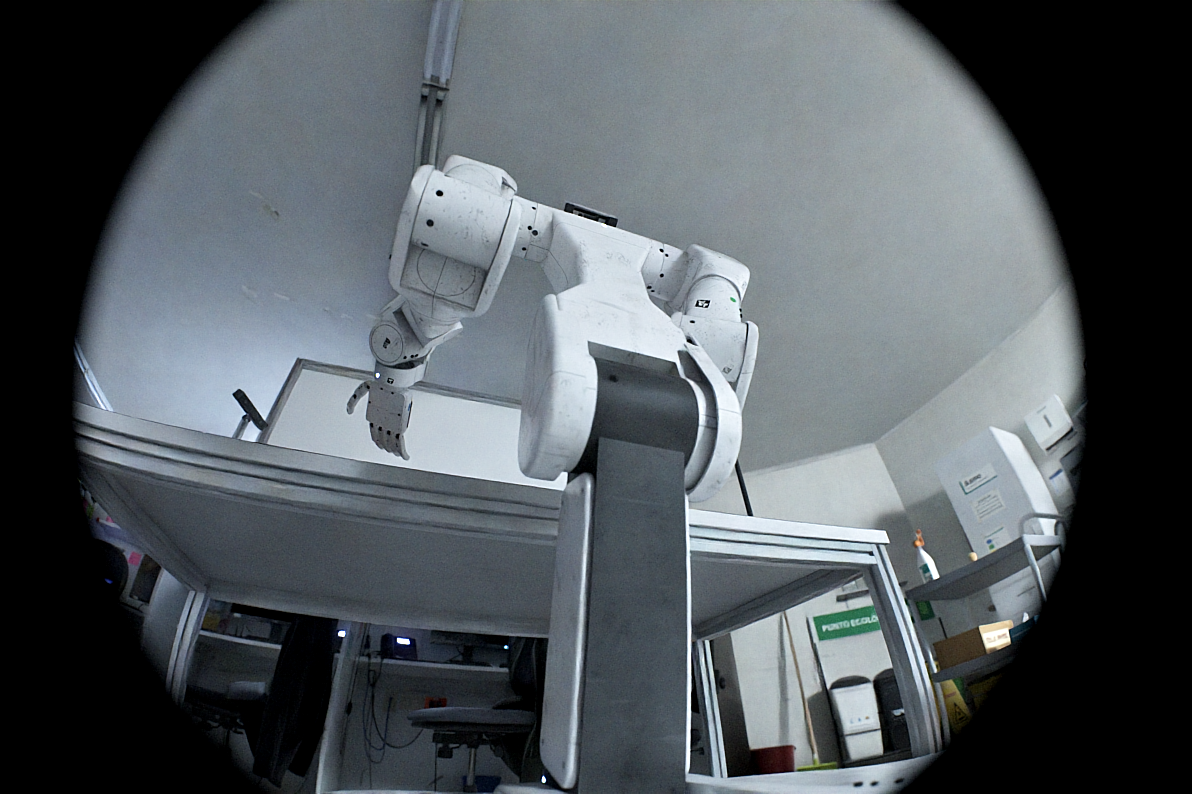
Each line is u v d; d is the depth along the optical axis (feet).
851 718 8.466
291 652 4.540
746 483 13.743
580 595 1.232
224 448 1.991
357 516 2.146
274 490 1.992
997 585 7.373
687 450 1.509
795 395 10.868
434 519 2.173
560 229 2.422
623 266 2.285
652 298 8.498
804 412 11.423
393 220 7.132
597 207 7.061
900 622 2.667
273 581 3.568
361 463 2.192
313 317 8.670
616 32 5.159
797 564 2.828
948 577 5.067
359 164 6.373
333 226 7.153
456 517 2.216
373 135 6.054
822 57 5.281
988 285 8.149
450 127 6.037
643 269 2.669
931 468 10.771
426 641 8.003
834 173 6.563
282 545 2.878
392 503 2.187
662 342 1.858
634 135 6.192
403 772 6.563
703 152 6.378
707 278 2.364
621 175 6.657
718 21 5.029
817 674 10.008
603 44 5.270
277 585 3.659
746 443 12.513
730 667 9.762
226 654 6.666
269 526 2.626
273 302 8.328
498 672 6.932
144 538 2.554
